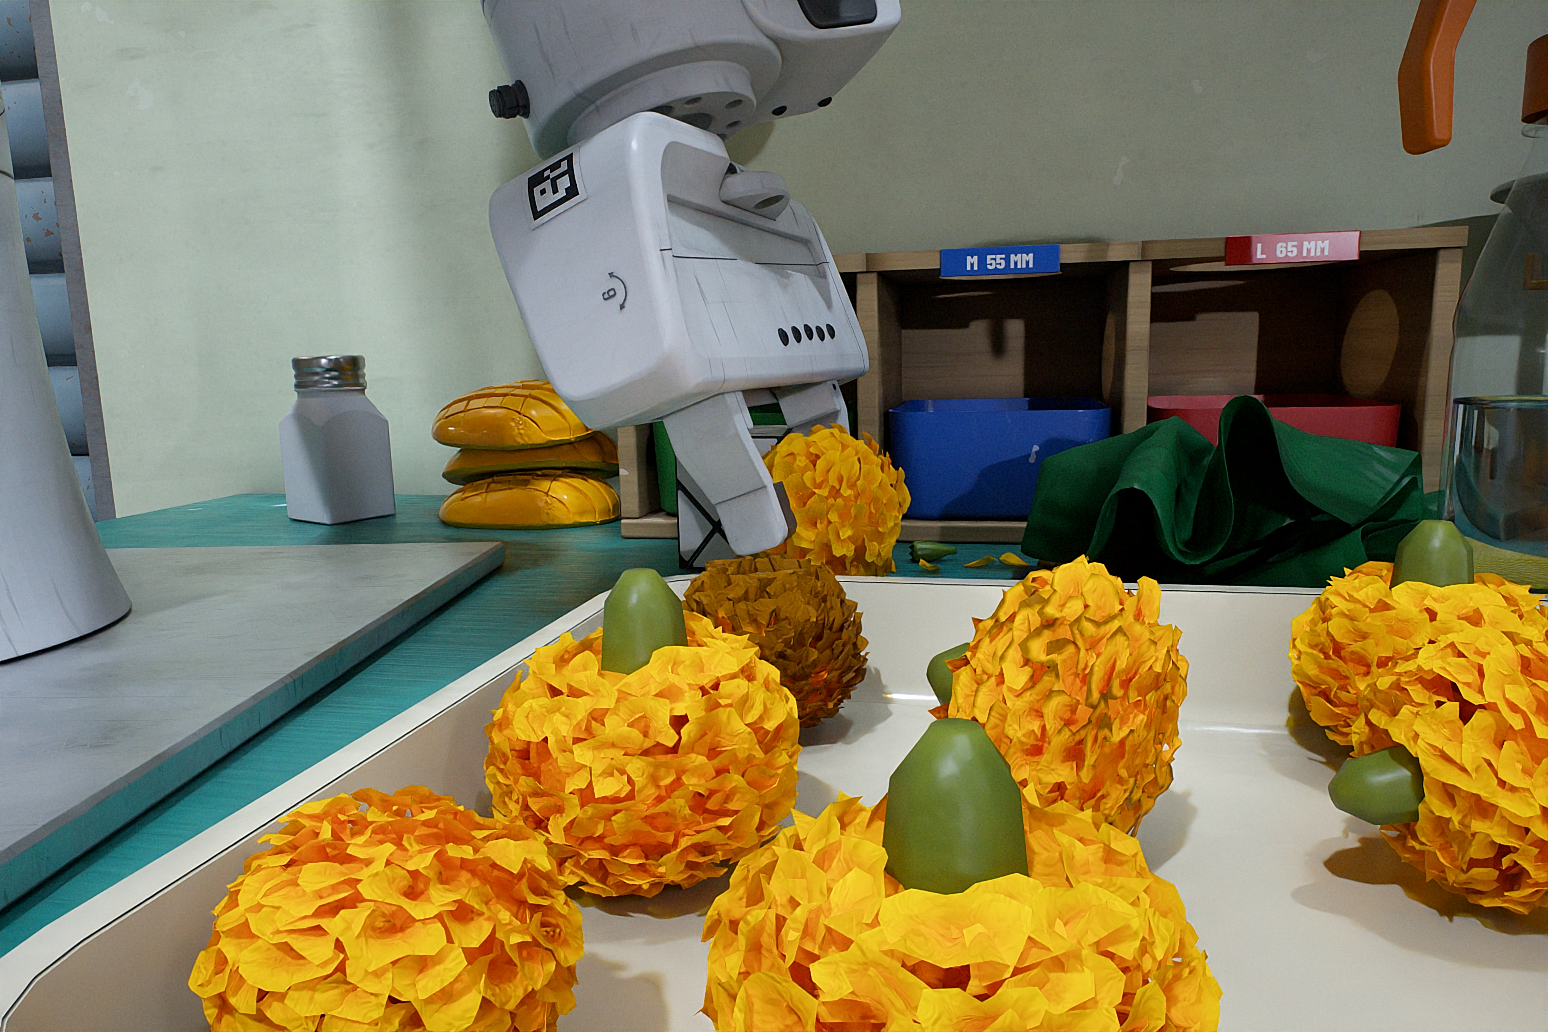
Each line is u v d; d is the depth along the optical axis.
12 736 0.233
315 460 0.585
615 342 0.255
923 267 0.469
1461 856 0.152
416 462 0.719
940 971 0.129
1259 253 0.437
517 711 0.166
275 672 0.276
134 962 0.118
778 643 0.225
